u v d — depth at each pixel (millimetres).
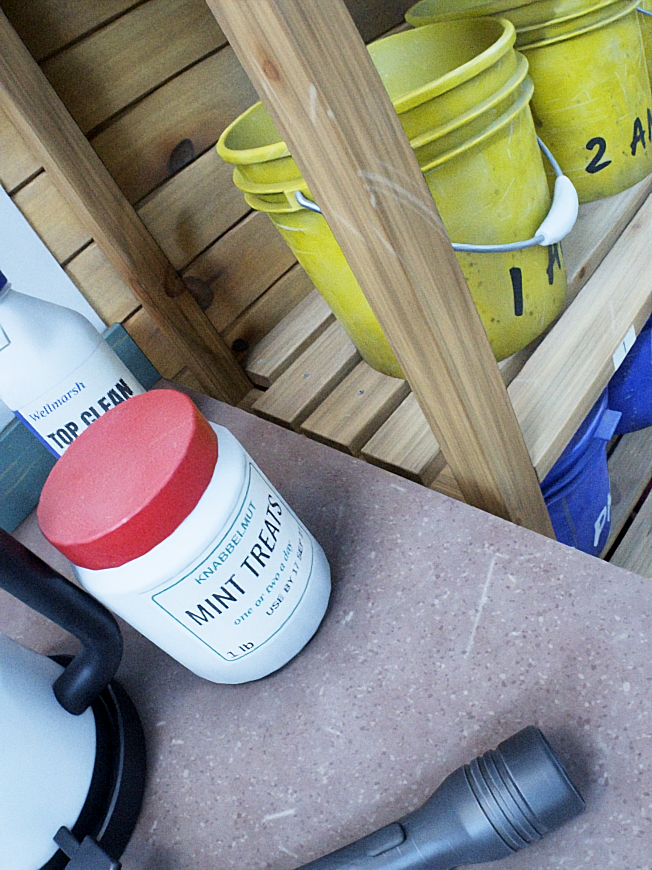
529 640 300
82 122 532
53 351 438
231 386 676
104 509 276
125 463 294
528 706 277
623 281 524
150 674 386
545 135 583
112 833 296
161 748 343
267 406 622
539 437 451
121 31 524
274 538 320
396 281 310
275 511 327
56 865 281
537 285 494
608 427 603
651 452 833
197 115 607
